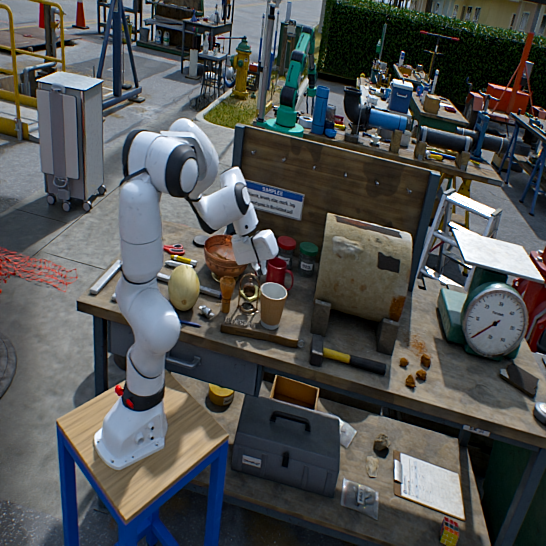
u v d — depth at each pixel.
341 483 2.017
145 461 1.342
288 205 2.123
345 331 1.790
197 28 9.633
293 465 1.918
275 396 2.359
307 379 1.654
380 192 2.028
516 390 1.676
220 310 1.763
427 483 2.088
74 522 1.551
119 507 1.220
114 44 6.736
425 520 1.941
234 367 1.682
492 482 2.260
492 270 1.721
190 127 1.222
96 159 4.386
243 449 1.925
